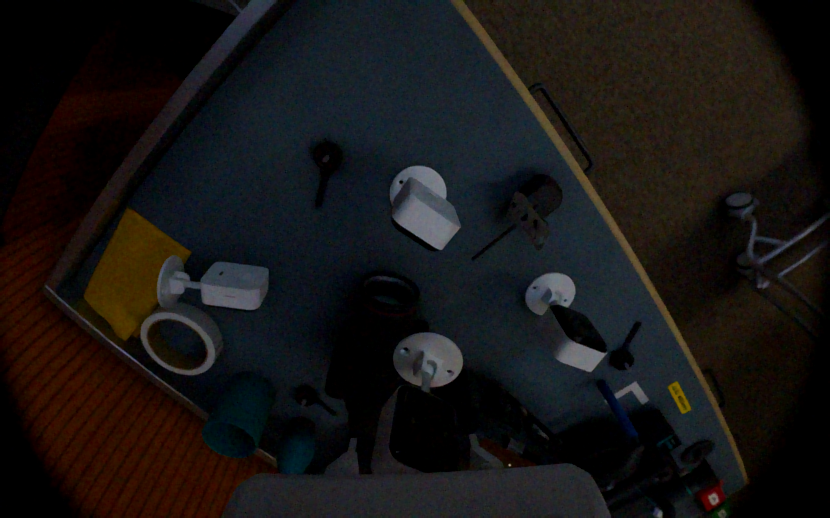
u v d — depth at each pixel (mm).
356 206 398
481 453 230
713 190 1309
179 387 485
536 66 1145
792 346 1654
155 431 451
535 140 369
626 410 532
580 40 1109
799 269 1457
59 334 420
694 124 1209
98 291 441
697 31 1080
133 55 949
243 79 344
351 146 371
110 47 876
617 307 453
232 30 301
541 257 423
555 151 373
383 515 175
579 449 495
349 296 445
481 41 334
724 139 1228
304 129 364
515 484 191
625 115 1203
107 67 820
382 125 363
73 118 643
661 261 1435
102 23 290
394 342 388
